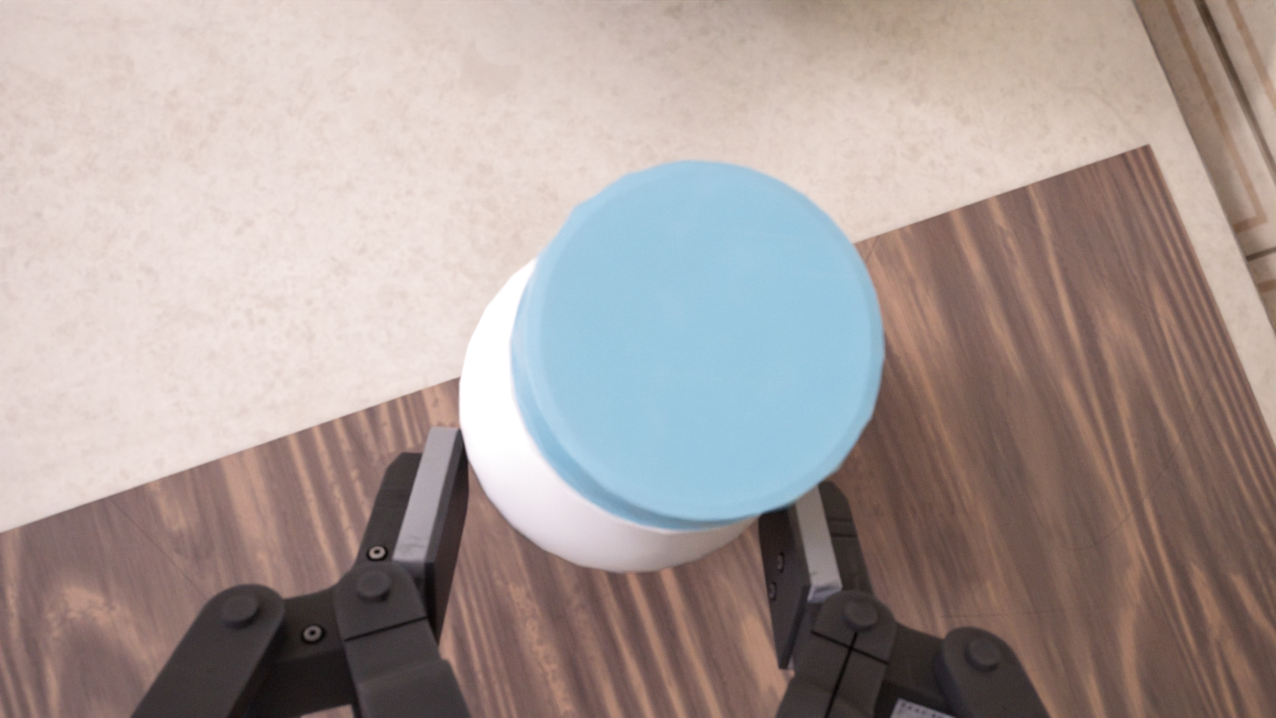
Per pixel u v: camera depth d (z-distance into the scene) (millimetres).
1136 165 303
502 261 272
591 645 259
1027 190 297
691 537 145
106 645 243
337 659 139
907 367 283
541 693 256
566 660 258
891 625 145
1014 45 305
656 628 262
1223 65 316
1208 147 334
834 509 174
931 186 294
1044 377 288
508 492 149
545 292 98
